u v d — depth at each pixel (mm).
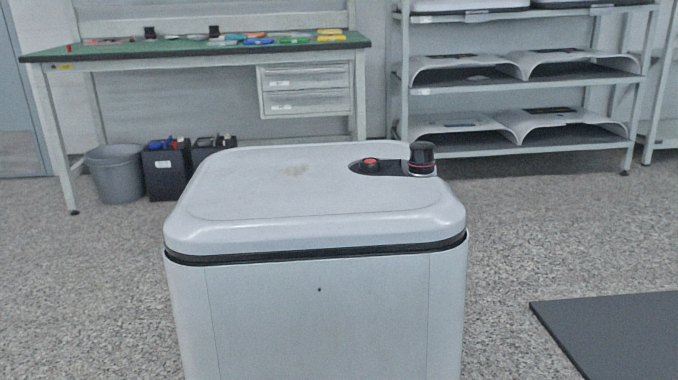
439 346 1001
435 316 973
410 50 2926
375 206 960
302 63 2335
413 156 1125
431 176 1136
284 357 987
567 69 2728
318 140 2886
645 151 2798
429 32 2898
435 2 2269
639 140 2889
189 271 914
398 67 2779
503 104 3080
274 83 2359
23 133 2949
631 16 2884
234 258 909
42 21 2744
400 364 1008
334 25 2769
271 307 945
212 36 2554
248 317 950
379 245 916
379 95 3008
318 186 1045
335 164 1162
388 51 2847
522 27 2923
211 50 2231
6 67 2816
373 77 2968
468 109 3076
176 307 970
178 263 936
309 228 910
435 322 978
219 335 961
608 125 2769
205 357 982
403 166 1215
